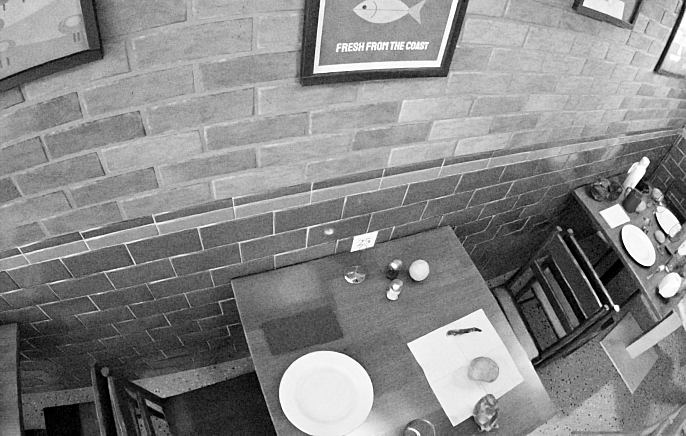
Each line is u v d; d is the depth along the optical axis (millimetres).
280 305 1127
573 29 844
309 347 1050
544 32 828
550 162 1359
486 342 1103
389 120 905
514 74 919
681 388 1649
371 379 1004
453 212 1359
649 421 1525
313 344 1052
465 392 992
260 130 793
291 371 979
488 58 851
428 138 1007
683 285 1231
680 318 1377
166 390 1556
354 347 1064
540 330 1958
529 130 1147
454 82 874
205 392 1179
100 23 484
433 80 851
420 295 1197
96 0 451
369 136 922
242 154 826
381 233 1283
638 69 1103
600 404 1639
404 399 972
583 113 1185
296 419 892
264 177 903
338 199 1064
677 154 1929
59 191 688
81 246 829
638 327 1974
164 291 1098
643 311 2076
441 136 1014
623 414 1581
